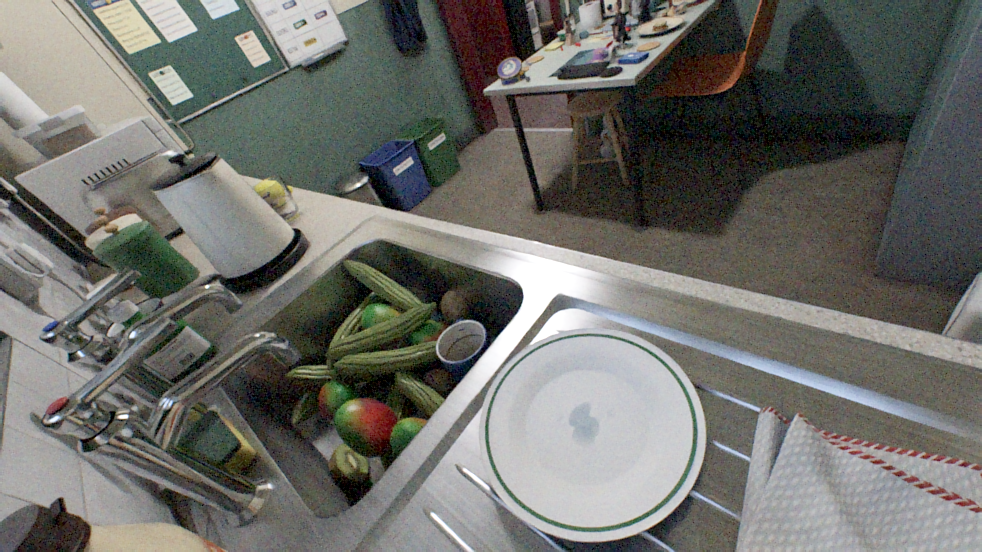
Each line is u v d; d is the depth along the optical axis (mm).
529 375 400
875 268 1391
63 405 280
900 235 1239
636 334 416
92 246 827
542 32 5391
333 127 2582
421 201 2914
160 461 323
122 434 299
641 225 1923
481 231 649
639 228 1927
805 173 1857
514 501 313
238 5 2059
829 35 1744
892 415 295
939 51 1581
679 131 2326
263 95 2250
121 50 1791
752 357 355
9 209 1058
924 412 286
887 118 1805
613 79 1445
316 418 679
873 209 1581
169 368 579
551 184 2510
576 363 399
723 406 337
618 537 274
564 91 1693
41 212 1378
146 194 1056
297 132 2430
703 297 419
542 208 2303
